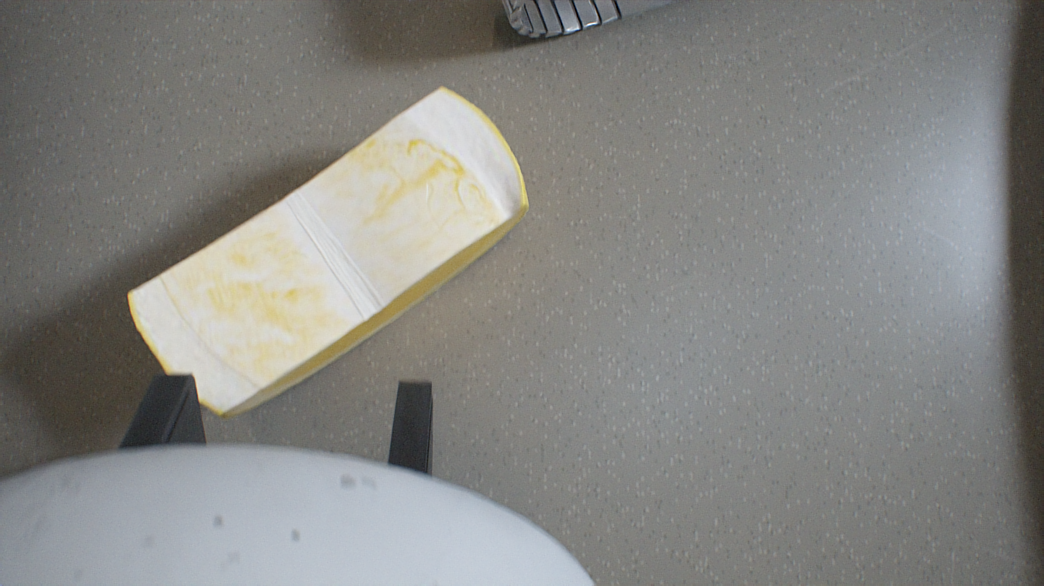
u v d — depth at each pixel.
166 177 0.168
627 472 0.162
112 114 0.170
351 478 0.074
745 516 0.161
